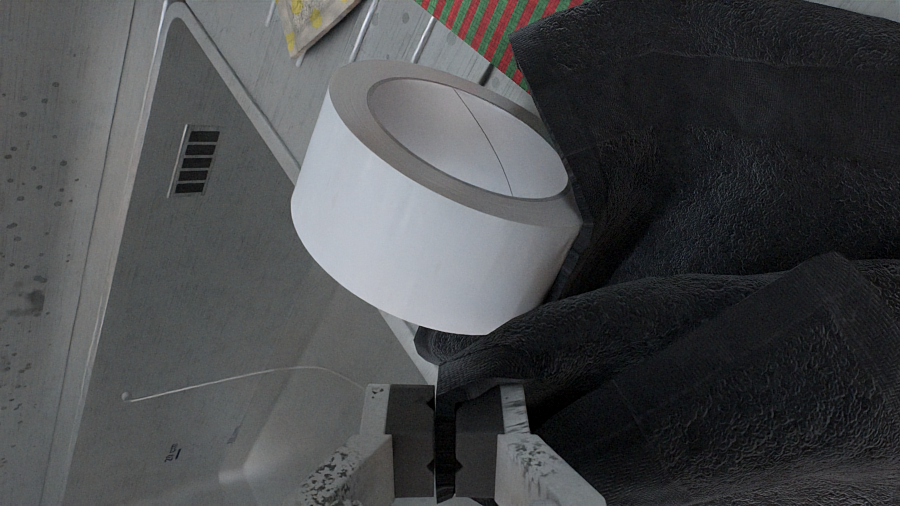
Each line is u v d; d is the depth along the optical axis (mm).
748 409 145
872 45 184
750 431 146
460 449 136
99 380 828
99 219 722
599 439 148
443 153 294
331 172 221
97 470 969
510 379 142
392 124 276
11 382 841
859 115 188
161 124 615
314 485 120
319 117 235
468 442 135
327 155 223
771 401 145
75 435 887
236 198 731
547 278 237
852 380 146
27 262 724
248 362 977
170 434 1004
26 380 854
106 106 646
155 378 885
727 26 214
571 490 120
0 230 678
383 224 213
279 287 887
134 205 665
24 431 923
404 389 145
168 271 756
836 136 195
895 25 185
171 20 547
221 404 1020
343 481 121
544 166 272
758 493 201
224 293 836
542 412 168
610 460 147
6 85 580
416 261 215
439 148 293
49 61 586
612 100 232
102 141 671
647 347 159
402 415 138
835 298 149
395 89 263
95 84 624
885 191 189
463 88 281
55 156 654
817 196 204
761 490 199
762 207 217
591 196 223
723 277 166
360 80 245
